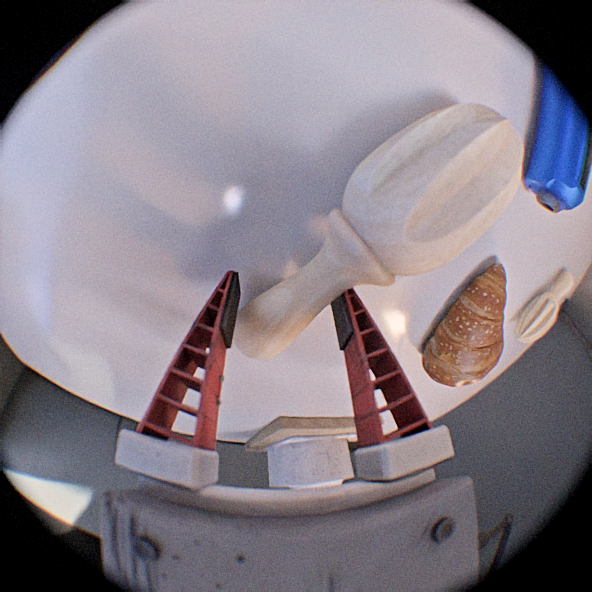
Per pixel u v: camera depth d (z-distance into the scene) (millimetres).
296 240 91
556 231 89
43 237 60
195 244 86
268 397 191
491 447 1183
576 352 644
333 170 72
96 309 101
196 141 58
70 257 74
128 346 127
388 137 62
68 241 68
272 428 237
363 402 59
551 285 146
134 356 136
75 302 94
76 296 91
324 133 62
